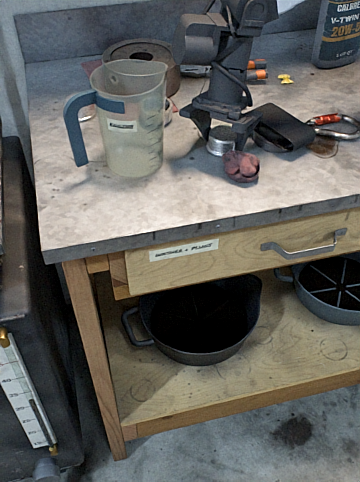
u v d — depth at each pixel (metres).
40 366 1.041
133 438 1.401
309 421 1.555
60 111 1.068
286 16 1.283
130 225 0.840
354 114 1.057
